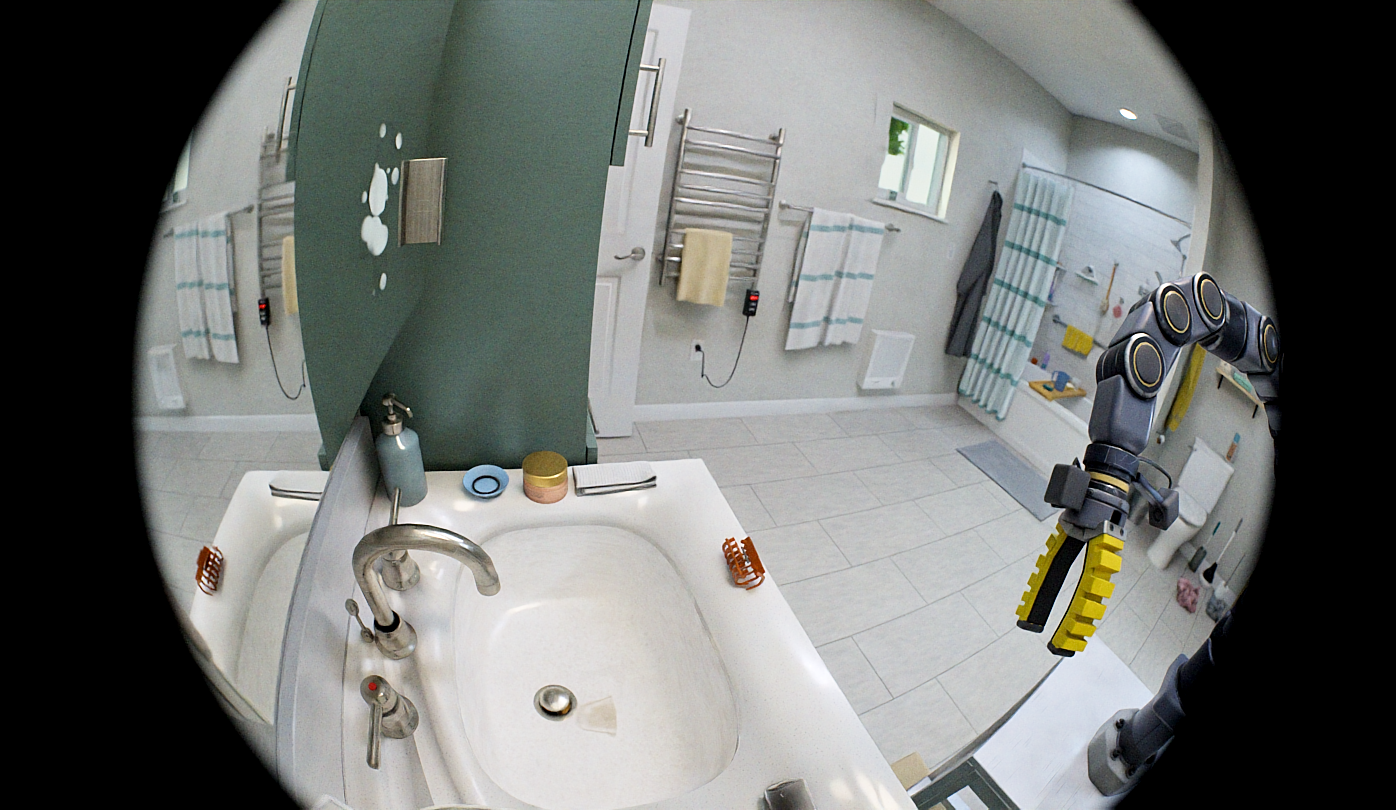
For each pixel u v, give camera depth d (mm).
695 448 2471
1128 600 1627
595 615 685
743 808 317
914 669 1390
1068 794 312
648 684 591
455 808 253
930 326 3075
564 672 586
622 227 1961
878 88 2144
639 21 482
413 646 394
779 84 1995
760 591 580
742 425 2752
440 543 352
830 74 2035
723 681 495
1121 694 449
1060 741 406
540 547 669
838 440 2765
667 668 607
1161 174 1975
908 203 2655
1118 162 2352
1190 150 1607
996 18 1728
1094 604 193
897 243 2664
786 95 2034
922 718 1199
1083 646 192
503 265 582
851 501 2256
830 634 1527
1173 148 1772
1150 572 1810
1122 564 1897
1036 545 2053
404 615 429
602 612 691
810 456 2568
